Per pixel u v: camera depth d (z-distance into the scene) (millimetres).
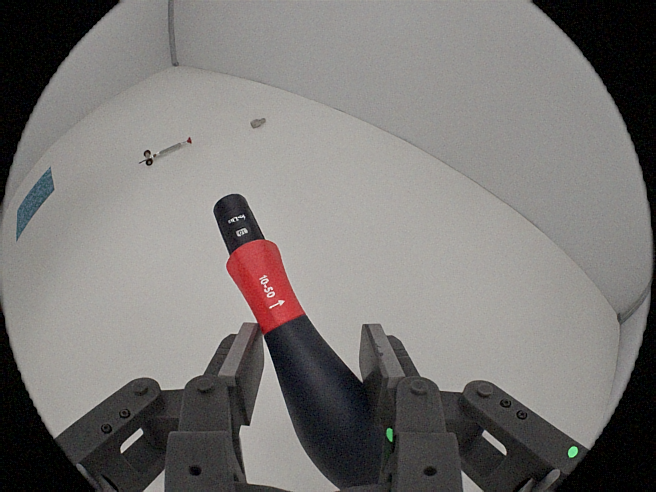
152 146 491
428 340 326
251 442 240
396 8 346
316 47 516
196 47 707
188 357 282
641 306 247
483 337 333
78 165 452
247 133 529
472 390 60
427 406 56
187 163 463
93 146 496
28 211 356
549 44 200
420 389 61
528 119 354
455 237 428
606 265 369
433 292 366
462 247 418
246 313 323
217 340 299
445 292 368
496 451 53
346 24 431
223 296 331
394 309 346
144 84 724
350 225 415
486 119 417
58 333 249
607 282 382
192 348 289
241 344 85
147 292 317
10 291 234
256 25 536
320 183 460
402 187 479
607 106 170
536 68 268
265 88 671
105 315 287
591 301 390
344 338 319
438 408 55
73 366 233
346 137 551
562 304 377
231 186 437
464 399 58
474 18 274
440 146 529
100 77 560
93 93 582
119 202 397
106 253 339
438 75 415
